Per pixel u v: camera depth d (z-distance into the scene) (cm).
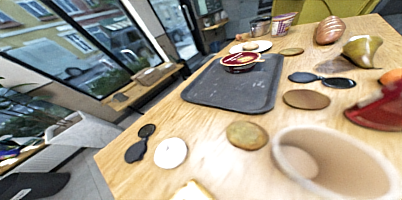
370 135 16.8
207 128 25.7
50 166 123.2
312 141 14.5
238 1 255.7
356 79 25.0
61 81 122.9
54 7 104.6
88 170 122.6
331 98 23.1
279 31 53.9
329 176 13.0
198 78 42.9
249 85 33.0
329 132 12.0
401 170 13.5
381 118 15.0
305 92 24.7
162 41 187.7
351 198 8.5
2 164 105.1
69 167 133.2
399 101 12.8
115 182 21.9
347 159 11.7
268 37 59.7
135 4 141.8
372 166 9.7
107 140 130.3
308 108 21.8
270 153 18.6
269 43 49.6
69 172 127.5
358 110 17.0
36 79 101.9
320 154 14.8
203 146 22.7
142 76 146.3
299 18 103.7
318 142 13.9
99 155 28.4
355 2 90.8
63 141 98.9
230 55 42.8
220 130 24.4
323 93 24.5
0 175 103.5
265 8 235.3
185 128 27.5
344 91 23.5
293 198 14.1
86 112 138.5
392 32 34.3
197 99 34.6
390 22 185.1
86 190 105.8
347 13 97.3
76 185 112.7
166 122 30.9
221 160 19.8
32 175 101.1
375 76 24.3
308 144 15.4
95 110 145.2
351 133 17.7
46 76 113.9
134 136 30.2
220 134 23.7
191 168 20.1
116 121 170.6
